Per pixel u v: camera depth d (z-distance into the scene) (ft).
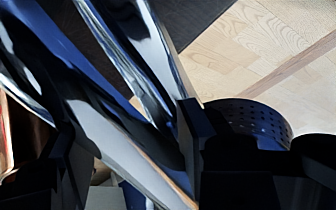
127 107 0.274
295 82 4.381
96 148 0.302
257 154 0.218
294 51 3.678
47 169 0.270
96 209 5.837
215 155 0.229
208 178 0.179
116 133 0.285
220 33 3.181
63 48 0.221
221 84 4.109
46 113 0.263
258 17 3.047
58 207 0.221
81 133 0.282
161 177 0.341
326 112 5.591
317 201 0.215
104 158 0.319
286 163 0.228
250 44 3.425
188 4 0.788
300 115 5.518
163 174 0.339
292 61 3.849
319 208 0.218
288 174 0.216
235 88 4.265
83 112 0.260
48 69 0.227
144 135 0.299
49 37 0.214
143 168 0.326
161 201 0.375
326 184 0.194
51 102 0.249
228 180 0.173
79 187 0.322
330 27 3.357
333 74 4.340
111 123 0.275
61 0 0.705
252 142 0.234
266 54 3.647
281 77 4.168
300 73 4.173
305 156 0.205
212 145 0.243
